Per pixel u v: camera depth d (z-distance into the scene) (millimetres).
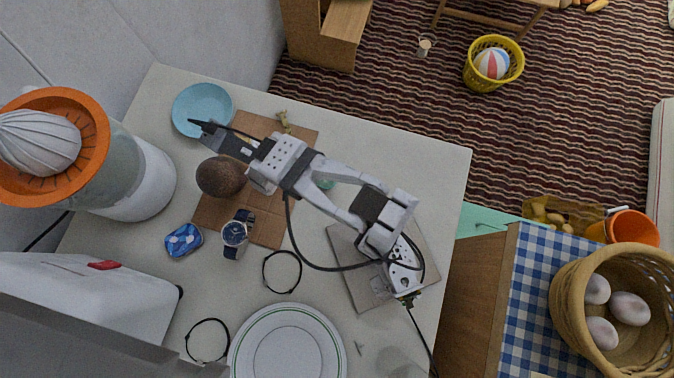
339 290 490
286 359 461
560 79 1541
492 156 1439
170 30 751
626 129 1474
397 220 246
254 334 463
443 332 580
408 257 478
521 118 1488
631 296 387
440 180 536
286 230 513
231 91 578
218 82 582
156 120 563
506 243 456
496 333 417
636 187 1403
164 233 512
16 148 311
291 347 465
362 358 466
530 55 1575
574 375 389
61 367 226
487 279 480
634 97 1517
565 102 1509
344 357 450
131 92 640
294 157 304
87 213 520
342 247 496
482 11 1642
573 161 1434
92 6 508
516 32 1610
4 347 229
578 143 1456
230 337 473
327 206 273
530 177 1414
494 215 940
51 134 326
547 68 1557
